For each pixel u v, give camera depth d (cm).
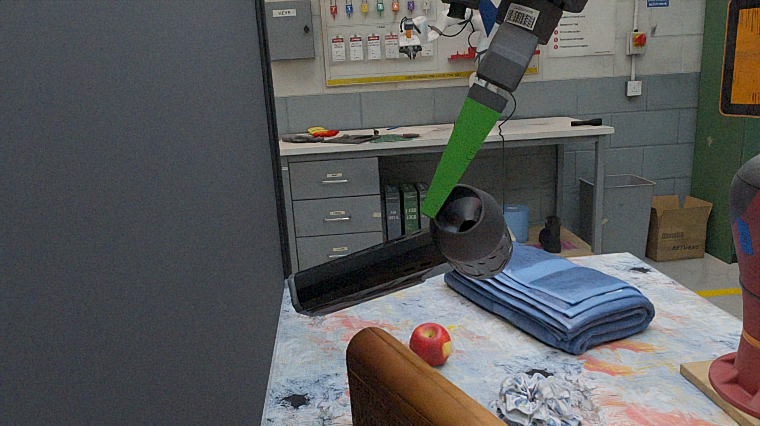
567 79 348.9
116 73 37.2
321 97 342.0
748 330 80.2
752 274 76.4
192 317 51.3
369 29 332.4
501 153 357.7
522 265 116.6
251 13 114.9
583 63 346.8
